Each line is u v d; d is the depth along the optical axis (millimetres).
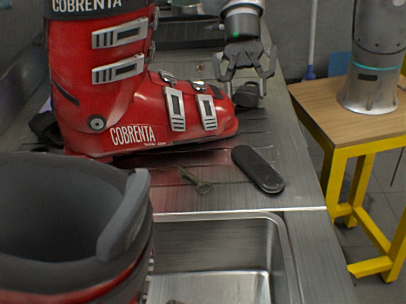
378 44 861
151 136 610
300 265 464
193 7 1164
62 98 545
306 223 516
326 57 2374
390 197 1714
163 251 576
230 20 752
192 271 605
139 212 254
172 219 538
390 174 1834
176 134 620
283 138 674
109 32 474
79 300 257
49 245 378
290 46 2328
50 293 239
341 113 972
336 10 2192
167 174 615
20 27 890
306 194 560
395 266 1299
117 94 549
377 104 946
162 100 590
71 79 522
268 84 836
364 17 855
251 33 743
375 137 888
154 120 595
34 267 242
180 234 553
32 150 667
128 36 494
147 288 335
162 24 1154
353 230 1578
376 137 889
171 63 955
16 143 713
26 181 316
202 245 568
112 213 329
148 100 581
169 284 593
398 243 1235
